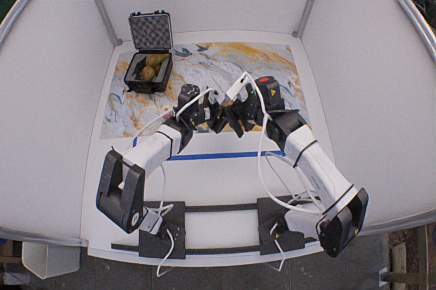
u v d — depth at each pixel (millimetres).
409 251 1359
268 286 1390
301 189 786
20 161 402
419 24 253
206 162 824
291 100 924
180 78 963
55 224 556
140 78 952
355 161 664
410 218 339
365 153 598
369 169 575
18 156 393
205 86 945
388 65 431
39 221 469
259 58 1010
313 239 702
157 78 879
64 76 625
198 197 778
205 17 1003
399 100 405
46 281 1290
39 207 479
